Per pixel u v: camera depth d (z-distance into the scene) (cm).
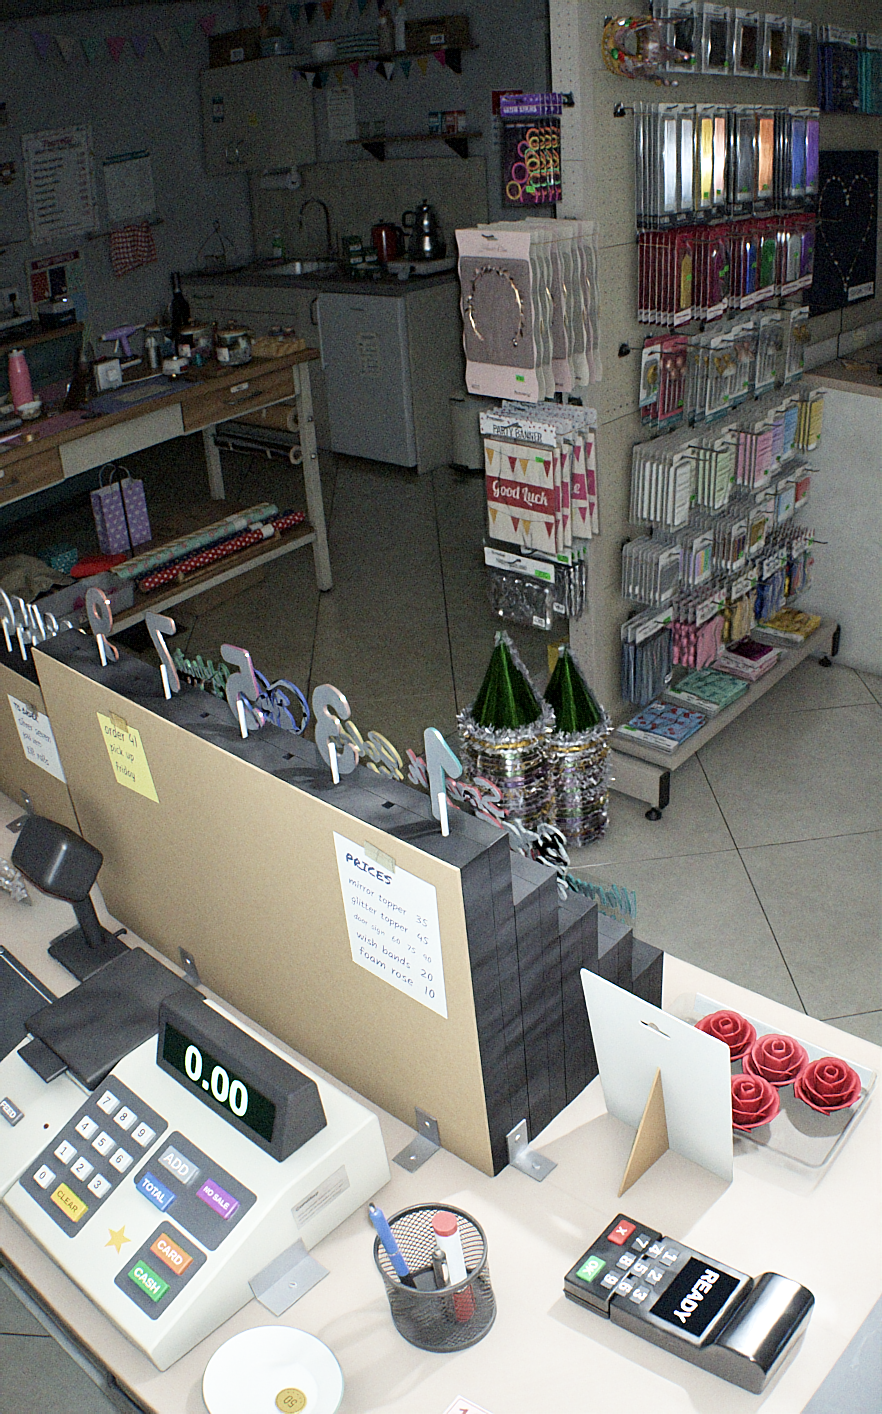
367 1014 91.7
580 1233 86.4
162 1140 84.5
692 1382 73.5
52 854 105.1
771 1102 92.7
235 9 535.5
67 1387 150.7
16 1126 87.6
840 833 280.1
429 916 79.0
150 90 516.3
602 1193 89.9
